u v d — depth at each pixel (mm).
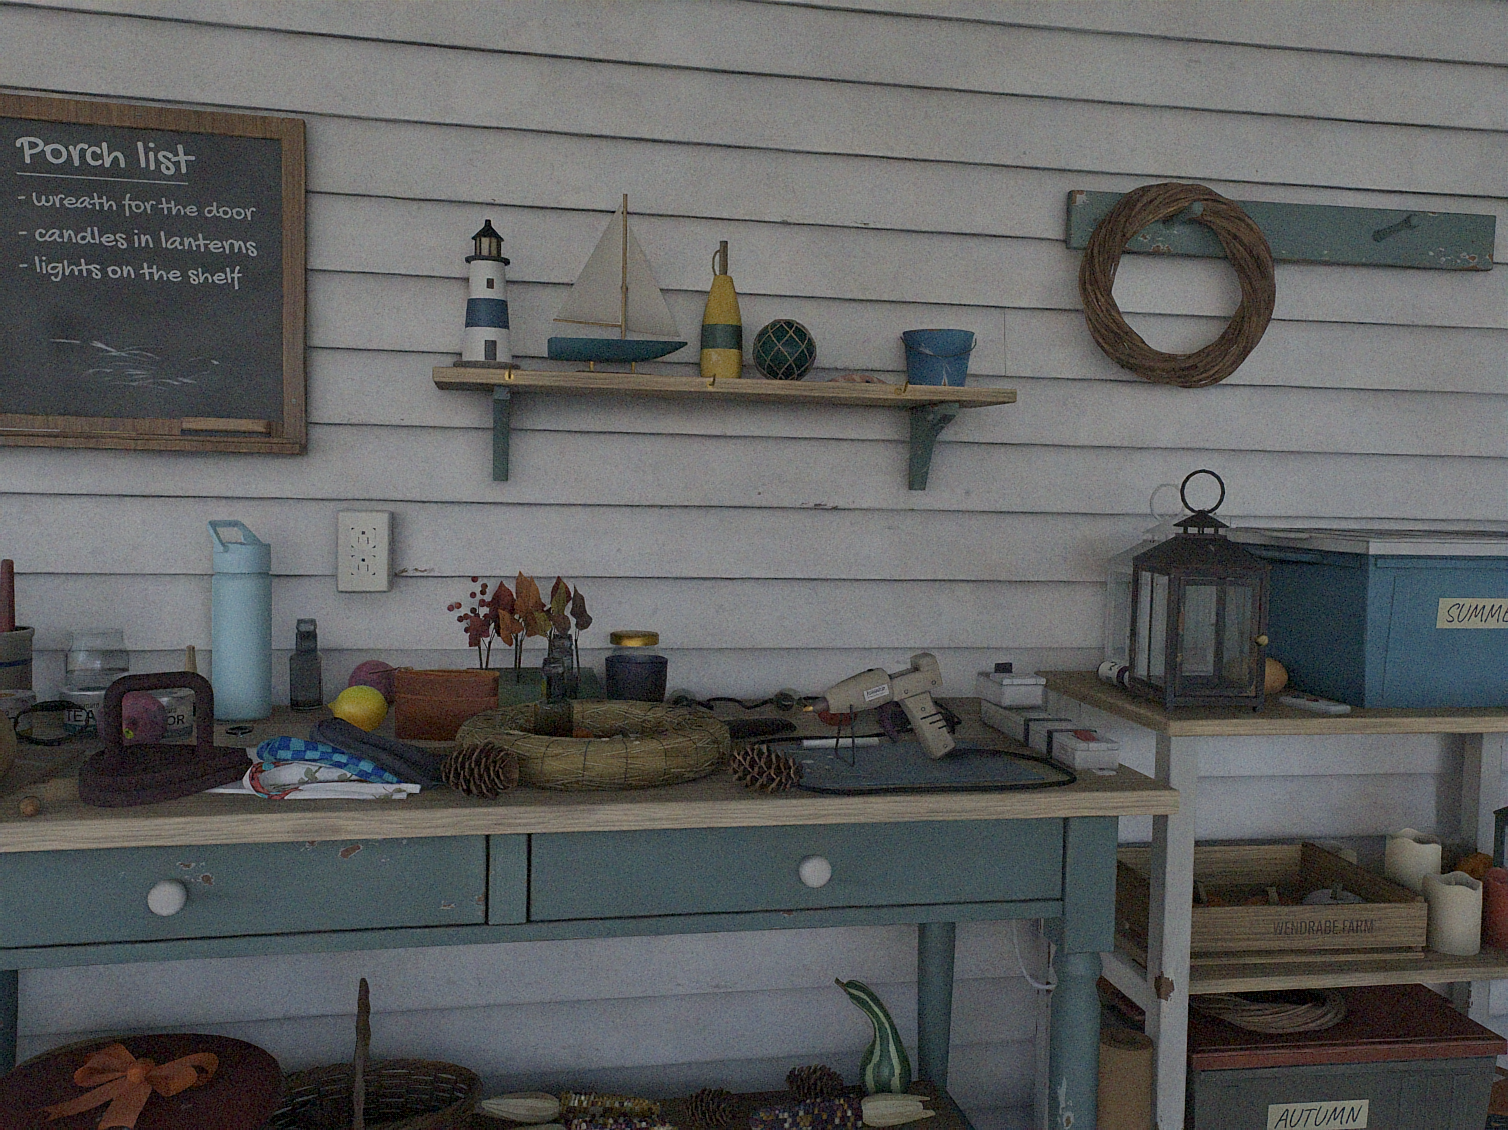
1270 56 2143
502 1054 1999
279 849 1332
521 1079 2016
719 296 1860
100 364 1808
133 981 1893
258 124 1819
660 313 1892
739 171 1985
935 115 2038
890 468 2062
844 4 1988
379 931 1360
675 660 2018
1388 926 1835
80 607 1844
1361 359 2206
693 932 1425
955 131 2042
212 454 1864
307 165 1860
